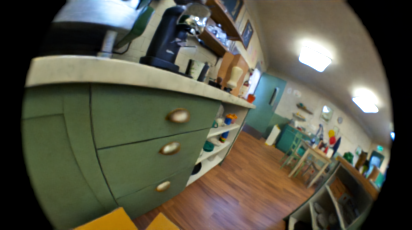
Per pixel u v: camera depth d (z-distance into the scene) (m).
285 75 2.898
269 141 3.029
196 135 0.488
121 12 0.085
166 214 0.589
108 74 0.107
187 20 0.292
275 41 1.712
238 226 0.635
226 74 0.851
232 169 1.401
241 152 1.968
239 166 1.520
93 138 0.159
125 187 0.274
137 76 0.148
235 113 1.201
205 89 0.309
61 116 0.075
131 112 0.208
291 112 2.945
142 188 0.352
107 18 0.073
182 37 0.428
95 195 0.171
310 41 0.981
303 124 2.717
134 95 0.196
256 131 3.110
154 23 0.472
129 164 0.259
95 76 0.091
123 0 0.109
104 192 0.201
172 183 0.542
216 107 0.504
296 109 2.830
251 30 1.320
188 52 0.828
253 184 1.219
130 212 0.343
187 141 0.454
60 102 0.065
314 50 0.995
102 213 0.204
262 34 1.670
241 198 0.958
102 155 0.178
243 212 0.788
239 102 0.597
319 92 2.240
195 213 0.681
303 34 0.957
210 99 0.432
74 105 0.094
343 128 1.706
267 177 1.445
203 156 0.843
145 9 0.114
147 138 0.279
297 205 0.921
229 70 0.819
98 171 0.175
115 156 0.211
